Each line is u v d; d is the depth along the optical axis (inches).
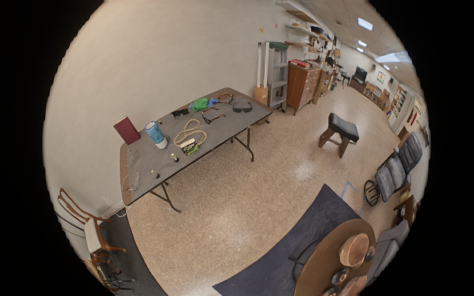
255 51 44.42
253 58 46.58
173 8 15.01
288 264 25.54
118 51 13.89
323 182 45.94
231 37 33.80
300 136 65.57
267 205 42.94
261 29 37.10
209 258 29.64
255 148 61.77
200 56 32.86
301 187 46.17
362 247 9.48
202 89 42.04
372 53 49.30
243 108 32.53
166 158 24.53
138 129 33.01
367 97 122.75
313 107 86.25
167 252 29.19
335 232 19.06
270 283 20.84
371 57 70.91
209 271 25.76
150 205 42.46
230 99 39.06
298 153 57.97
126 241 26.91
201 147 26.11
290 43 52.53
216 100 38.89
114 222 31.56
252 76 53.58
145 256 25.08
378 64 65.93
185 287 18.73
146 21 13.39
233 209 42.83
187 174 53.66
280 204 42.61
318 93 81.06
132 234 30.65
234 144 64.24
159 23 16.58
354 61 113.80
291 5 23.99
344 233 17.74
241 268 26.85
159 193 46.85
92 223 14.85
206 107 36.13
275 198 44.50
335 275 8.34
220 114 33.64
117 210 37.03
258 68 49.48
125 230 30.83
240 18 29.00
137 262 21.07
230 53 38.68
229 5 22.67
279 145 62.15
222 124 30.71
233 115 32.96
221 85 46.36
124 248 23.21
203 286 20.47
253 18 31.16
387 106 89.20
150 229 34.81
